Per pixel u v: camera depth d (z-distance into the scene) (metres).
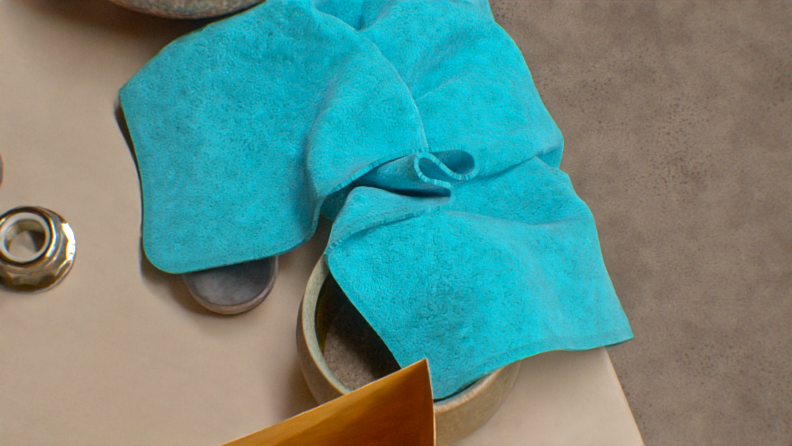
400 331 0.760
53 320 0.808
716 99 1.847
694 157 1.823
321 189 0.772
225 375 0.798
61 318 0.808
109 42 0.860
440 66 0.841
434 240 0.755
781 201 1.804
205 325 0.807
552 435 0.786
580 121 1.839
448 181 0.777
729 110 1.843
